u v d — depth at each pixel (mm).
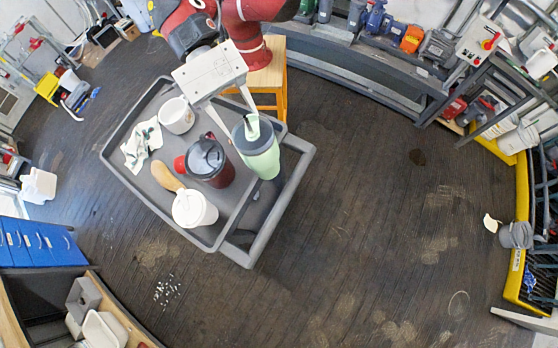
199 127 665
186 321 1085
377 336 994
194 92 331
